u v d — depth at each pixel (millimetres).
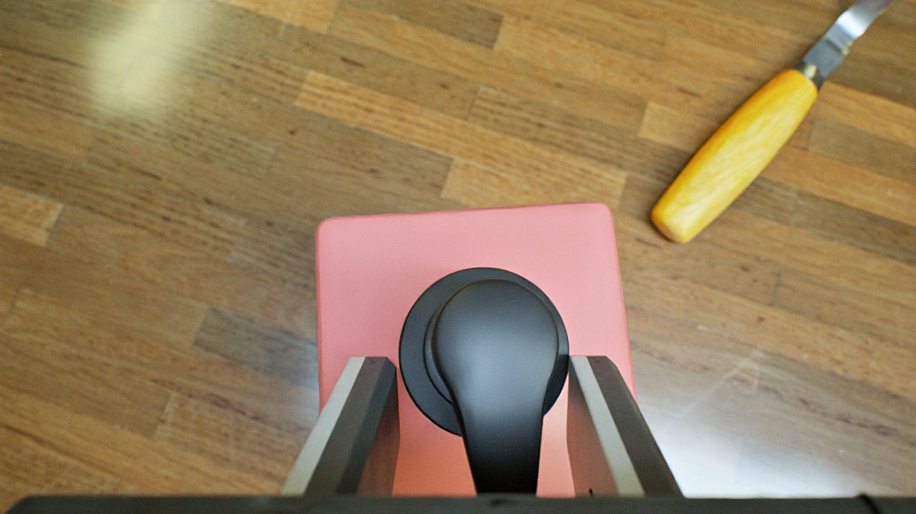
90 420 273
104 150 299
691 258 299
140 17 315
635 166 308
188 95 307
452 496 65
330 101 309
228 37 314
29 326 281
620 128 312
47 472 268
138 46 312
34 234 290
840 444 282
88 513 63
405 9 321
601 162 307
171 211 294
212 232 293
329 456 92
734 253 300
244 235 293
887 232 305
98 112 303
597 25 323
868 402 287
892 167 312
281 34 316
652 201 304
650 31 324
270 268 290
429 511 63
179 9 317
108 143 300
